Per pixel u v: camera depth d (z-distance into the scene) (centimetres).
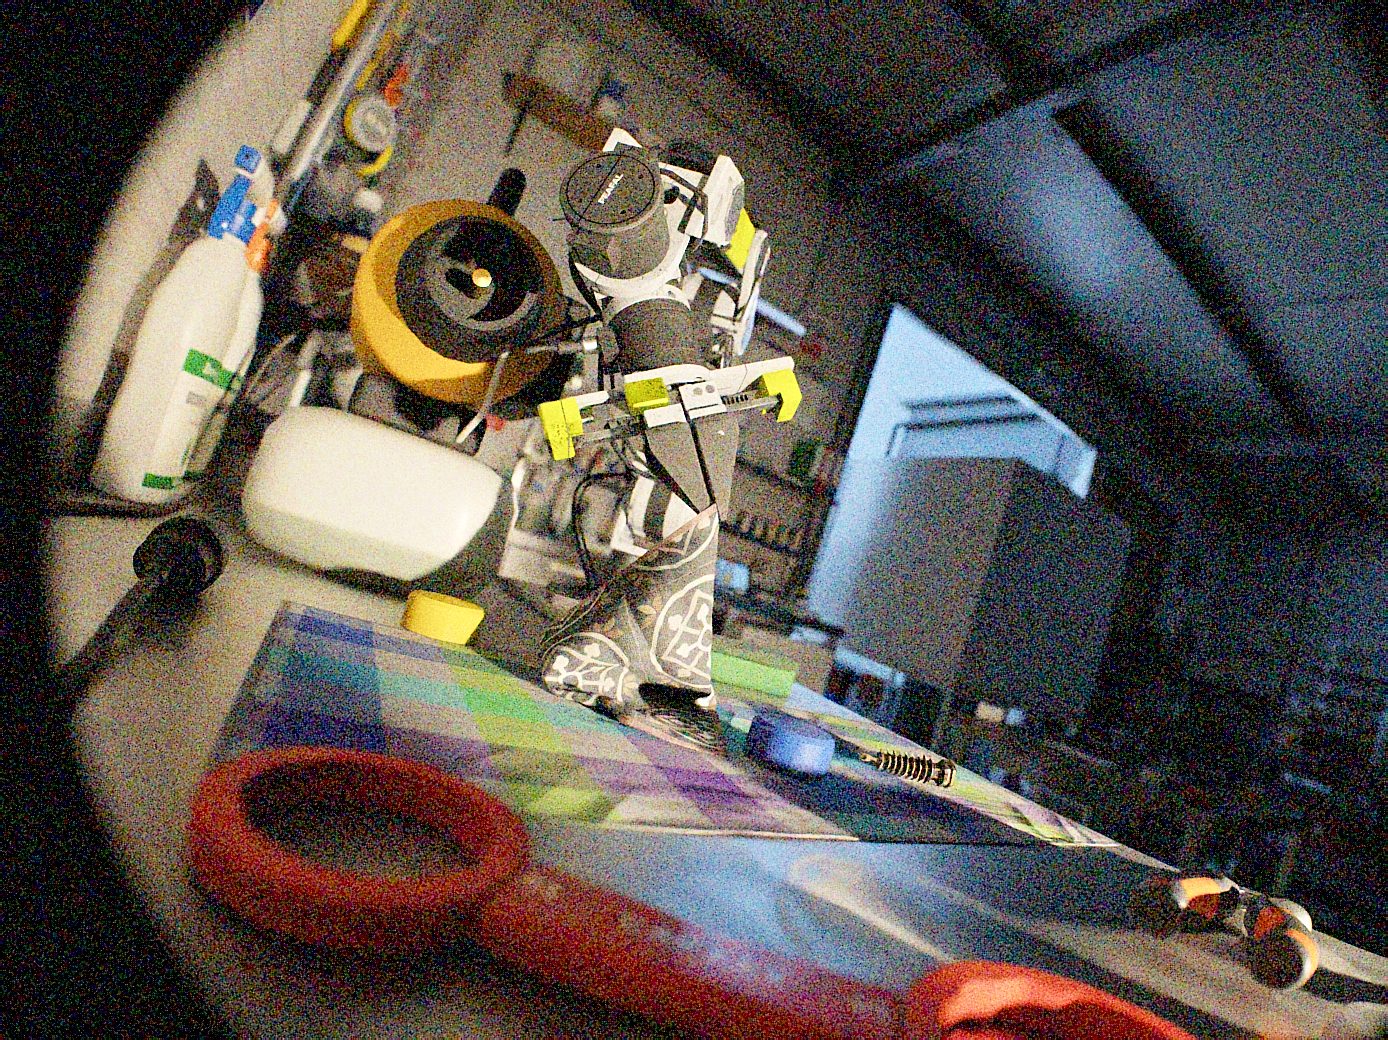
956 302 386.6
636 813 22.7
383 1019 9.8
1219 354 400.0
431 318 41.8
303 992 9.5
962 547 301.0
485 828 16.1
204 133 46.3
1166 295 361.3
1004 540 290.4
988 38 234.7
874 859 25.8
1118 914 27.0
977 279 394.9
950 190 336.9
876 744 50.3
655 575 38.0
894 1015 13.0
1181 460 562.1
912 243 362.9
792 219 318.0
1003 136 286.8
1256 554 623.2
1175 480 556.0
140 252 44.0
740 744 37.1
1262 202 267.2
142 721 15.5
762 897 19.5
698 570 38.0
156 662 19.5
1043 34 227.1
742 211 51.4
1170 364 434.2
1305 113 214.8
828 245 331.4
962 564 297.9
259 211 49.6
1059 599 316.6
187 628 23.8
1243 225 285.6
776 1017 12.0
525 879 13.8
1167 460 547.4
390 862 14.5
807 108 307.5
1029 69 245.2
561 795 22.0
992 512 293.3
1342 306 310.5
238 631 26.1
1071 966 20.5
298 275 116.5
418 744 21.9
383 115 84.2
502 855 14.4
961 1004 15.2
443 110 227.3
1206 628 625.9
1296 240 280.6
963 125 259.9
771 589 330.2
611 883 17.4
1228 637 621.7
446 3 128.3
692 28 270.5
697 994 12.0
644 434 41.3
